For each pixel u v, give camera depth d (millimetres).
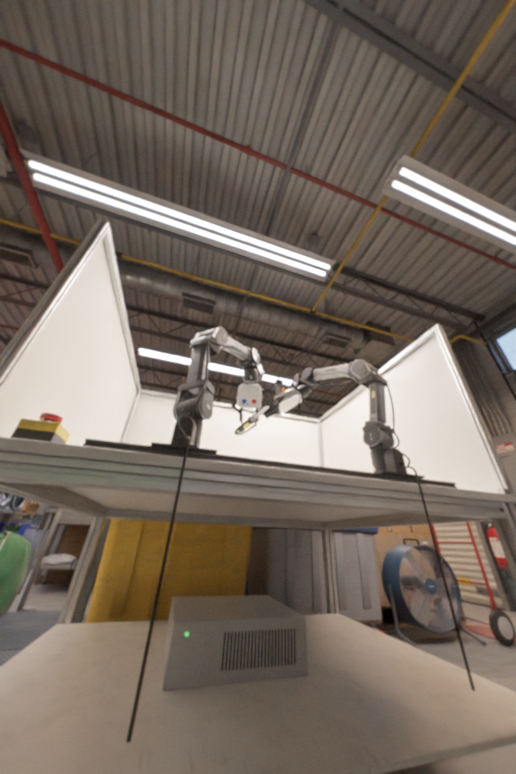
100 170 2318
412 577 1856
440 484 736
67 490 821
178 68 1819
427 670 798
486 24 1628
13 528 1863
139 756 445
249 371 1053
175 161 2268
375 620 1664
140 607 1329
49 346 678
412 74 1809
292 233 2763
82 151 2229
